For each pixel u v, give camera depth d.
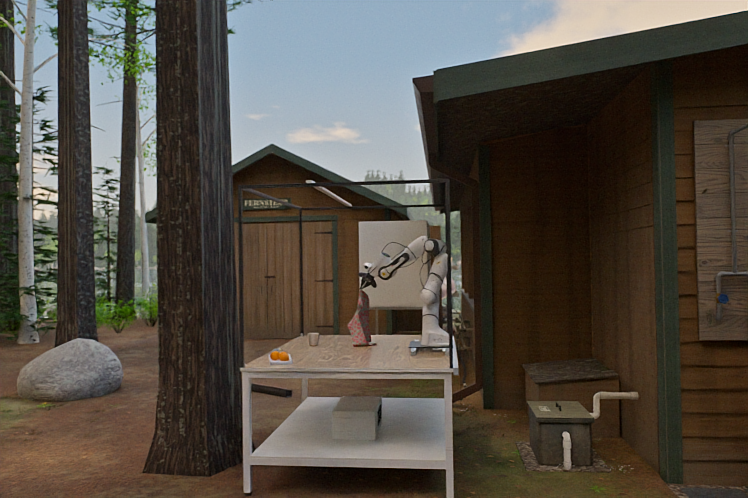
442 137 5.015
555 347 5.378
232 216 4.202
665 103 3.610
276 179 10.715
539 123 5.060
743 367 3.557
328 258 10.583
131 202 14.967
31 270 10.530
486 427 4.826
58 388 5.996
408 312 11.452
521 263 5.418
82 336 8.568
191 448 3.878
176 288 3.964
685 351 3.591
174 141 3.980
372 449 3.564
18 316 10.273
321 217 10.585
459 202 11.148
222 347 4.065
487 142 5.483
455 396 5.493
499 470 3.837
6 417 5.394
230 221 4.183
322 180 10.630
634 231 4.144
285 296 10.657
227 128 4.187
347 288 10.540
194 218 3.946
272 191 10.725
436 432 3.896
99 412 5.524
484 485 3.586
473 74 3.482
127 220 14.898
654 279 3.743
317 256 10.605
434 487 3.567
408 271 7.550
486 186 5.448
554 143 5.411
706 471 3.565
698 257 3.552
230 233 4.179
